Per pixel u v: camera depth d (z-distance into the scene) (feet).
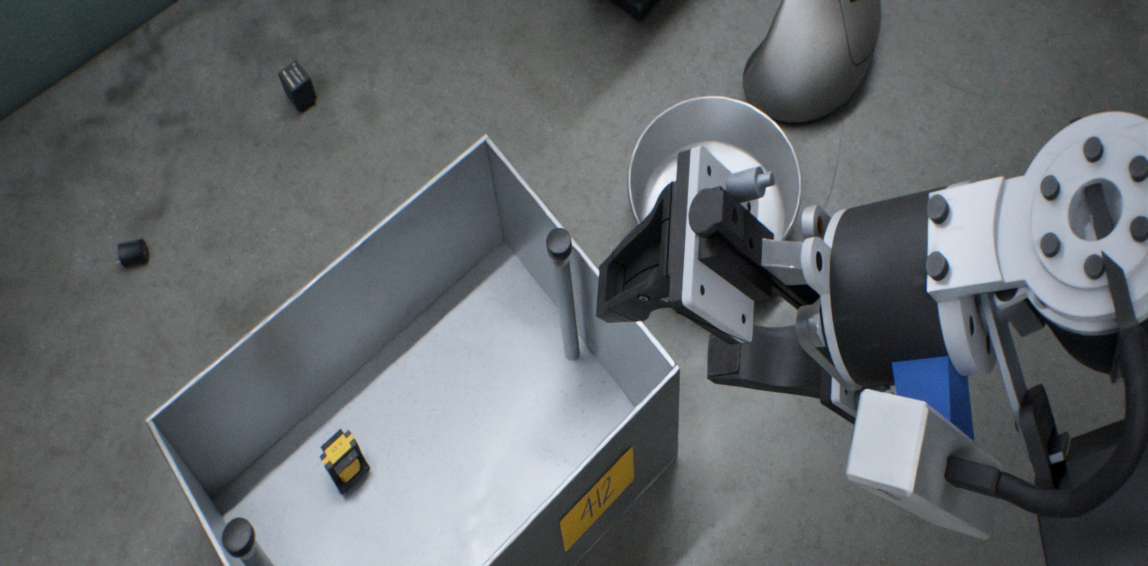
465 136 2.058
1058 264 0.945
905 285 1.075
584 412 1.767
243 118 2.084
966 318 1.057
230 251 1.938
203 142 2.057
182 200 1.993
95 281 1.910
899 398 0.996
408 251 1.733
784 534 1.676
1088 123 0.957
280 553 1.658
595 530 1.629
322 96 2.109
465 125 2.071
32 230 1.964
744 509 1.696
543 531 1.469
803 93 2.009
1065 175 0.955
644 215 1.956
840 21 1.975
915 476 0.974
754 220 1.109
